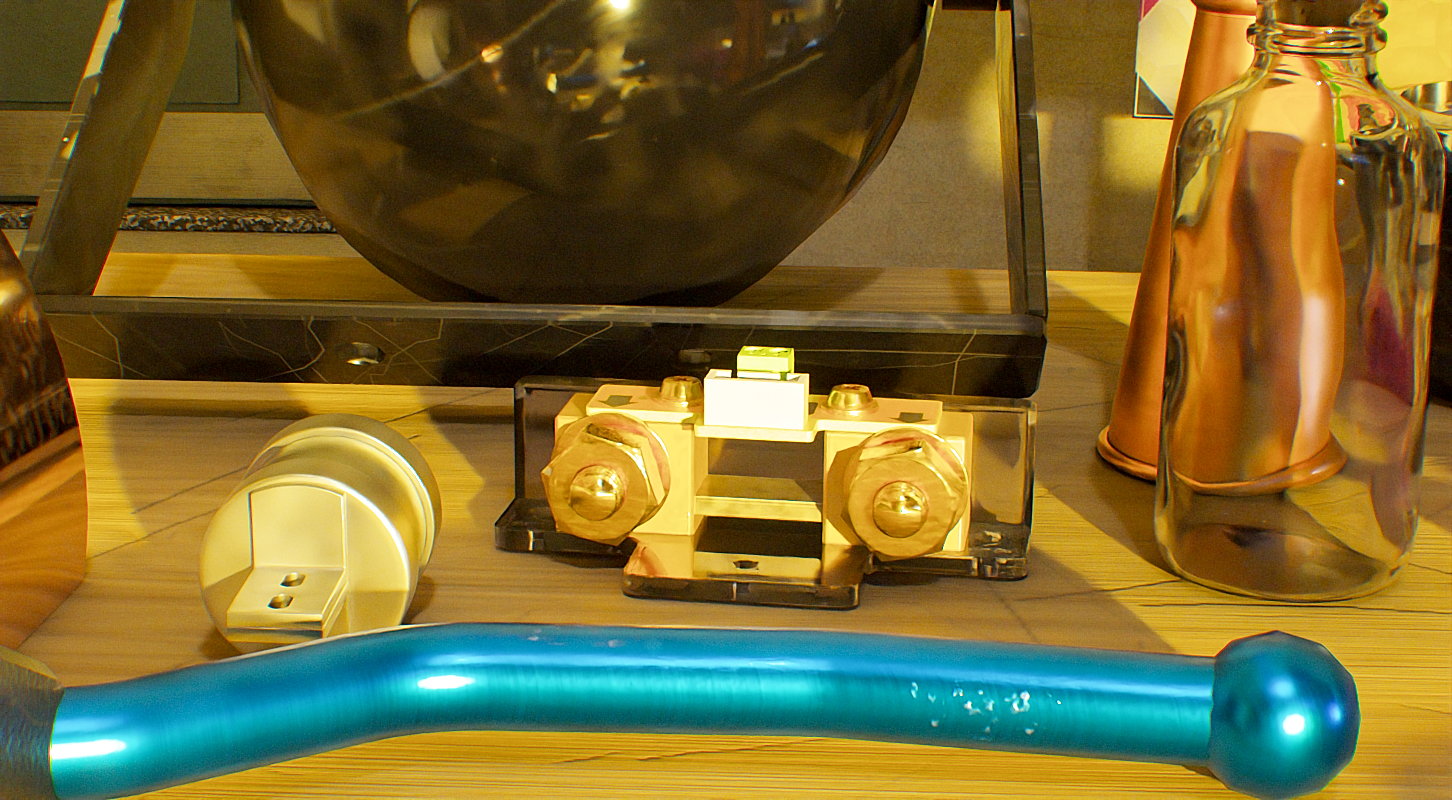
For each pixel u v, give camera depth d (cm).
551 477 38.3
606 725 31.2
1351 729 30.1
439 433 46.0
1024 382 45.7
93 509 41.4
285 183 292.1
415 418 46.9
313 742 30.2
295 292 56.7
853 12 49.1
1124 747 30.5
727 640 31.2
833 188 50.9
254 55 51.2
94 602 37.2
